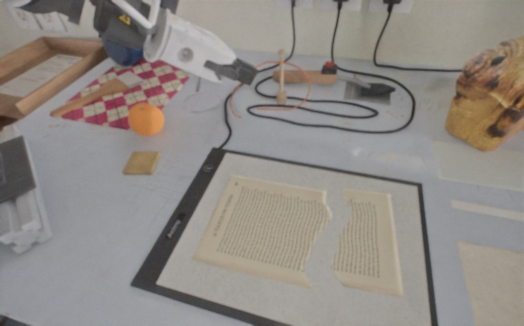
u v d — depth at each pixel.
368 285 0.314
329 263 0.333
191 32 0.372
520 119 0.393
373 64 0.667
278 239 0.357
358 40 0.659
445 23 0.589
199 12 0.718
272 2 0.653
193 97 0.602
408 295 0.305
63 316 0.310
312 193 0.405
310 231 0.363
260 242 0.355
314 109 0.554
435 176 0.424
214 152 0.473
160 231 0.379
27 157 0.424
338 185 0.414
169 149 0.492
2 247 0.373
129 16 0.302
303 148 0.479
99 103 0.594
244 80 0.486
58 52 0.887
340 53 0.691
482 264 0.330
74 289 0.330
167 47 0.358
